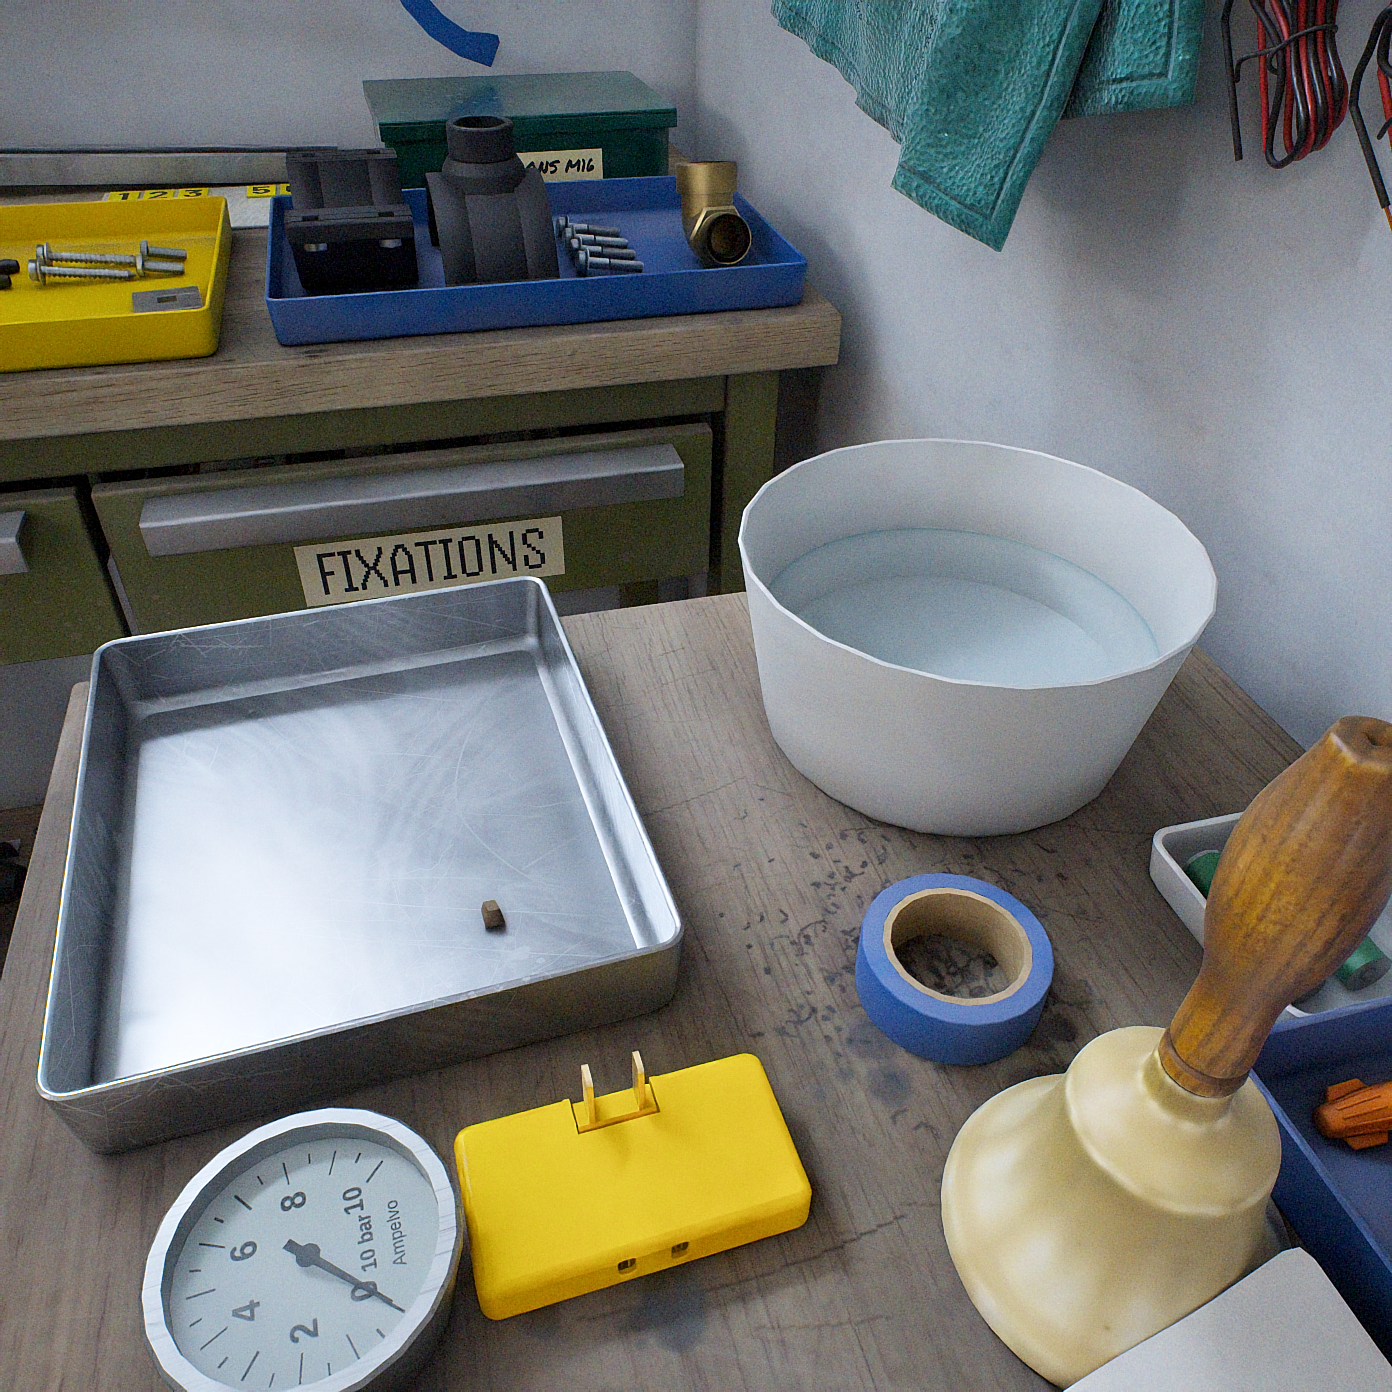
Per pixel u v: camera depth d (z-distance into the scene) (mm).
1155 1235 234
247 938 339
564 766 400
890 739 352
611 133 923
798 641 352
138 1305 235
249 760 399
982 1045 308
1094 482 427
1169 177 476
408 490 733
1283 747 421
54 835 374
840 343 848
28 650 760
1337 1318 239
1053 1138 252
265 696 427
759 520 409
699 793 395
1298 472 432
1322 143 344
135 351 662
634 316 737
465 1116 298
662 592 1457
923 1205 282
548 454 774
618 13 1048
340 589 794
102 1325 257
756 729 423
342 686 433
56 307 726
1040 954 320
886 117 517
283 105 1022
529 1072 309
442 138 886
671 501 822
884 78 508
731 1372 252
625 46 1066
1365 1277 254
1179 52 378
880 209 748
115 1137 281
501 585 439
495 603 443
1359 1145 291
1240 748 420
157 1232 246
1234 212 444
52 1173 284
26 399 653
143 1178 284
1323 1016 295
